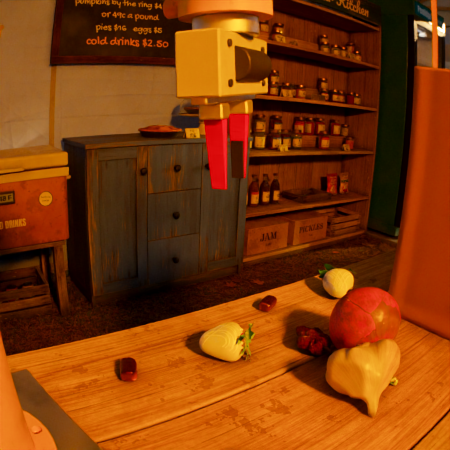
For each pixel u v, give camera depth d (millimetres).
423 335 447
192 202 2201
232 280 2449
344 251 3020
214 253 2386
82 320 1893
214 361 399
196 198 2210
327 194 3025
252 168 2895
